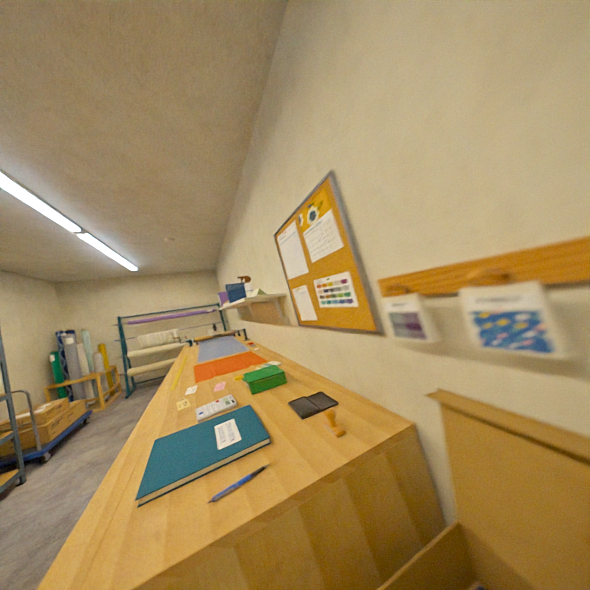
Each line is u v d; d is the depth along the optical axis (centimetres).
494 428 34.7
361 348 65.7
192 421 70.4
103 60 66.8
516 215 29.1
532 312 25.9
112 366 316.7
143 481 44.6
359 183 52.0
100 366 292.9
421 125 37.0
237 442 52.7
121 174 117.7
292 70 65.4
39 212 140.6
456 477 39.9
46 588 29.7
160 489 42.6
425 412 49.8
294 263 91.7
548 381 30.0
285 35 64.6
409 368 51.0
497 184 30.1
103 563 31.8
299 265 88.0
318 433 54.0
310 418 61.2
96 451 175.9
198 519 36.2
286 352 133.1
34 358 250.0
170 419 74.3
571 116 23.6
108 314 337.3
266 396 80.7
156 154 107.6
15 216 140.8
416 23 34.4
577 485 26.8
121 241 208.7
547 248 26.2
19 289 253.2
